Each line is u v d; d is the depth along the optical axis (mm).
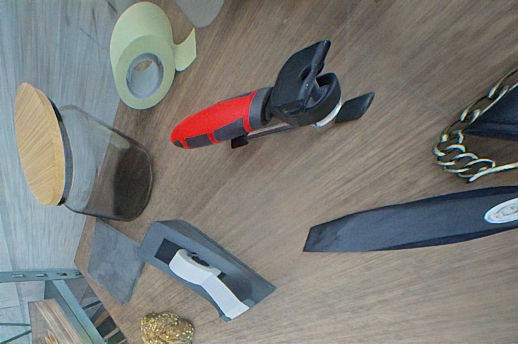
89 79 183
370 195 116
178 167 190
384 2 90
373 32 95
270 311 187
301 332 176
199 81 150
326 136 118
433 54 87
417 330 126
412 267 117
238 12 122
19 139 174
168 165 196
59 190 172
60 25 149
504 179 88
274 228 157
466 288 107
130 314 380
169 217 222
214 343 257
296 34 110
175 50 147
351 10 96
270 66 122
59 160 151
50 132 138
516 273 95
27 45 151
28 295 543
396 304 128
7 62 155
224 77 139
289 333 184
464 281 106
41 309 463
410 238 109
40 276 465
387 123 102
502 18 76
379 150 108
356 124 109
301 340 179
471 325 111
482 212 92
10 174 234
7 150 210
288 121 108
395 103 98
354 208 123
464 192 95
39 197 197
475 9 78
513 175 86
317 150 123
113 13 153
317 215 136
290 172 136
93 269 390
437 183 100
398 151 104
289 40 113
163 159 197
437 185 100
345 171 119
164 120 180
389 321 133
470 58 83
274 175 143
